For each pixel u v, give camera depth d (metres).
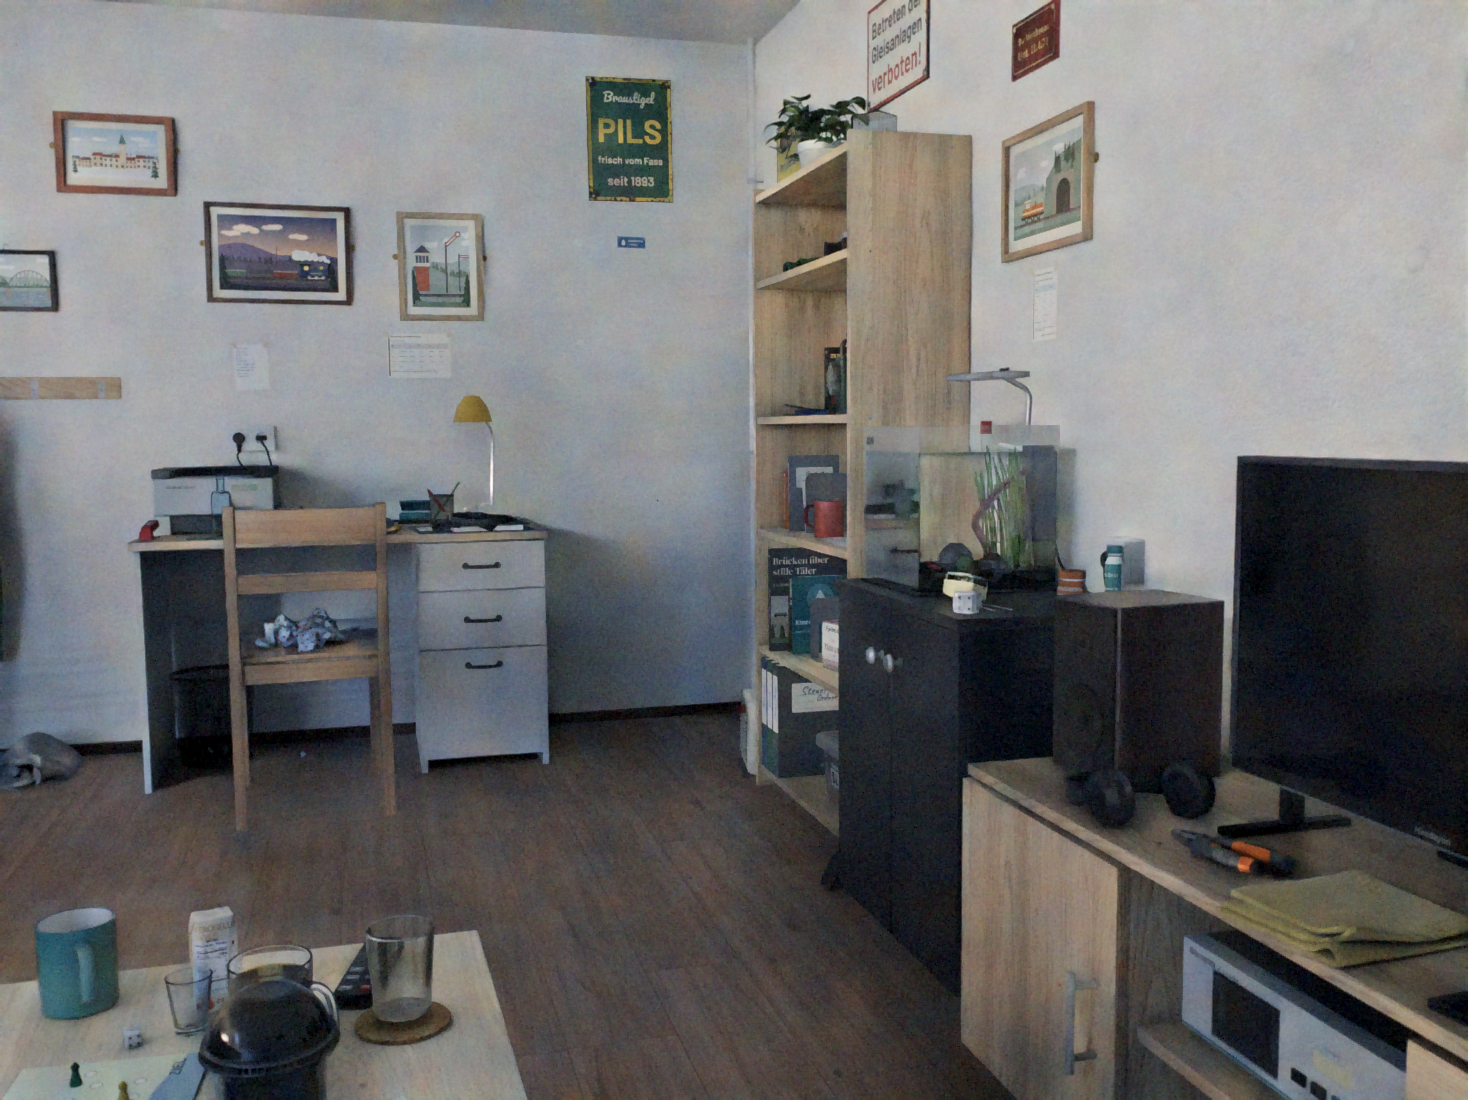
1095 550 2.629
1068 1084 1.819
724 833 3.471
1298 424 2.044
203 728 4.369
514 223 4.583
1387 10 1.840
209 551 4.372
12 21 4.138
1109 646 1.947
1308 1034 1.454
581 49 4.590
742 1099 2.102
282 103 4.359
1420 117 1.790
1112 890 1.692
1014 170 2.888
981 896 2.063
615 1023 2.373
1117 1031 1.700
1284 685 1.735
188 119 4.290
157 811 3.722
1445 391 1.764
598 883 3.101
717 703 4.914
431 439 4.576
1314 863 1.625
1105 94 2.539
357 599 4.507
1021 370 2.901
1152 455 2.427
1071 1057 1.731
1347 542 1.614
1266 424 2.116
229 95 4.315
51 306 4.224
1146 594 2.070
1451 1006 1.204
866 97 3.730
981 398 3.094
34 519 4.278
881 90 3.605
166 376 4.341
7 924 2.880
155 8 4.237
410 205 4.490
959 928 2.356
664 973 2.588
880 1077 2.169
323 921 2.879
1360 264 1.906
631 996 2.485
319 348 4.455
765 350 3.812
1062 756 2.068
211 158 4.318
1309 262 2.008
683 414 4.796
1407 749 1.531
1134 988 1.698
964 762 2.330
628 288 4.704
